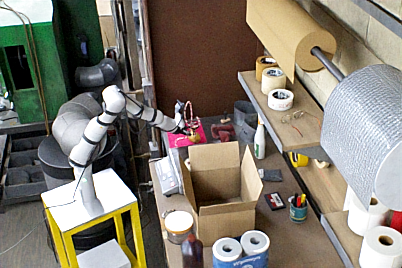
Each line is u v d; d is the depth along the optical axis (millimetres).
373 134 1172
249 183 2245
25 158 4058
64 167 3053
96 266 2998
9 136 4461
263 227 2331
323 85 2258
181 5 2890
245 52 3149
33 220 3696
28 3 3322
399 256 1412
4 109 3559
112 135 4386
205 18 2966
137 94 3140
